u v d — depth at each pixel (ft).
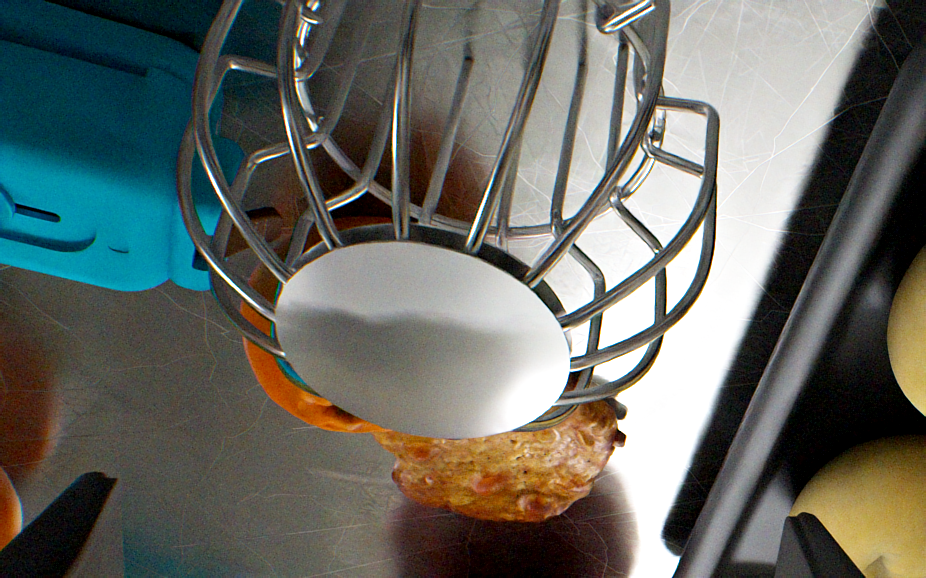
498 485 1.433
